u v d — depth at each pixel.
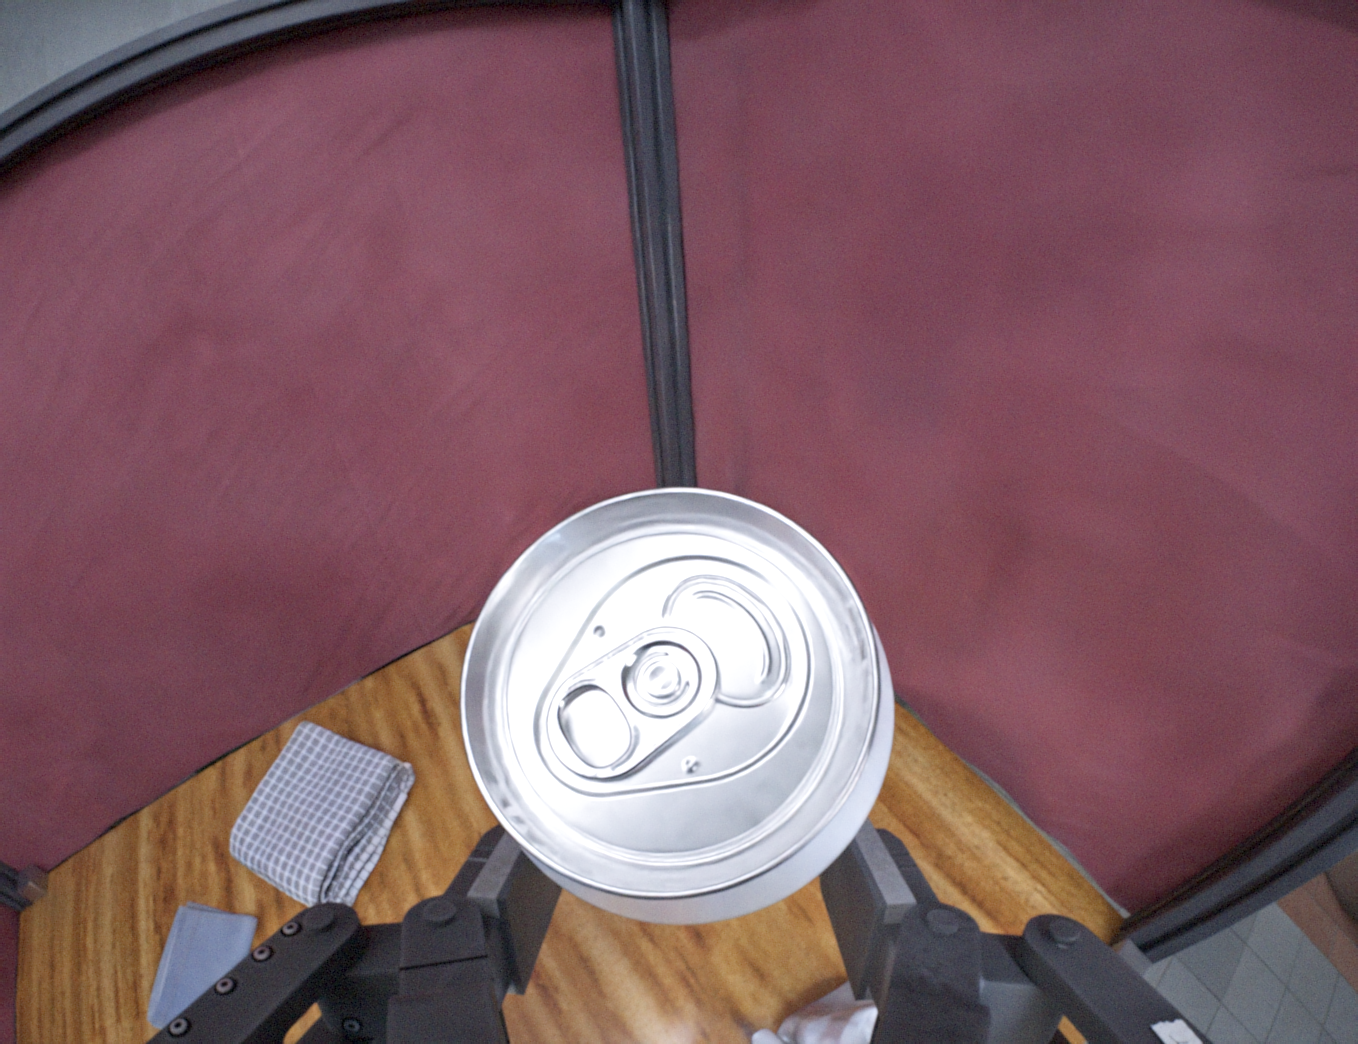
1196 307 0.175
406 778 0.532
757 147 0.342
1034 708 0.425
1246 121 0.087
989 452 0.353
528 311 0.493
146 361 0.294
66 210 0.160
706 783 0.067
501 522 0.647
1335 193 0.073
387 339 0.432
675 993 0.404
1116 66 0.118
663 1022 0.389
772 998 0.397
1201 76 0.088
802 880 0.072
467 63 0.278
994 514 0.376
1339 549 0.162
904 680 0.569
